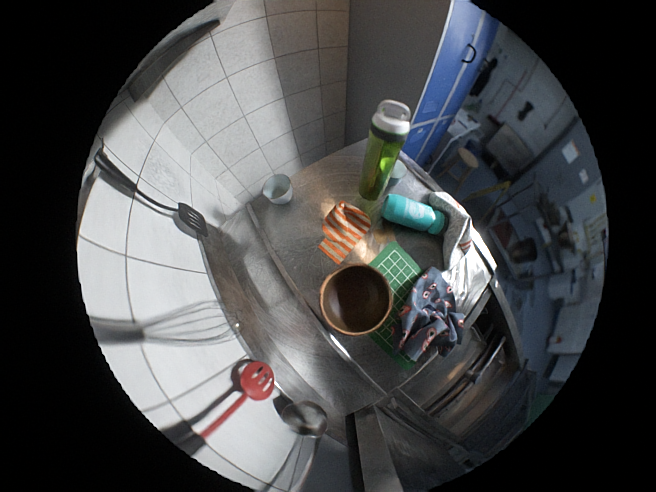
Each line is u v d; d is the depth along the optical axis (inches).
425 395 13.12
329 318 11.43
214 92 10.70
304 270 14.46
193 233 10.77
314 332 12.67
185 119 10.47
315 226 15.84
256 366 6.82
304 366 11.48
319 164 18.44
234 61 8.51
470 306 13.15
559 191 24.14
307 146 33.04
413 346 9.65
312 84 19.42
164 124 8.01
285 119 23.30
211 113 13.09
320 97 22.96
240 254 14.76
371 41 11.06
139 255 3.79
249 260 14.59
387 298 11.85
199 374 3.70
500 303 12.95
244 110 16.68
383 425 7.13
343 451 4.51
